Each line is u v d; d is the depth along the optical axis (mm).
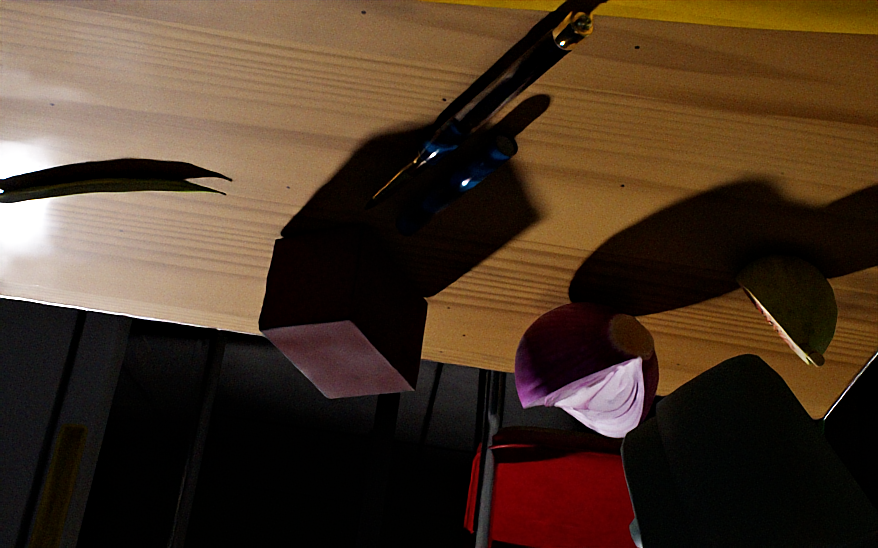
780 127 588
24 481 1514
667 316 729
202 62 596
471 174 620
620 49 558
